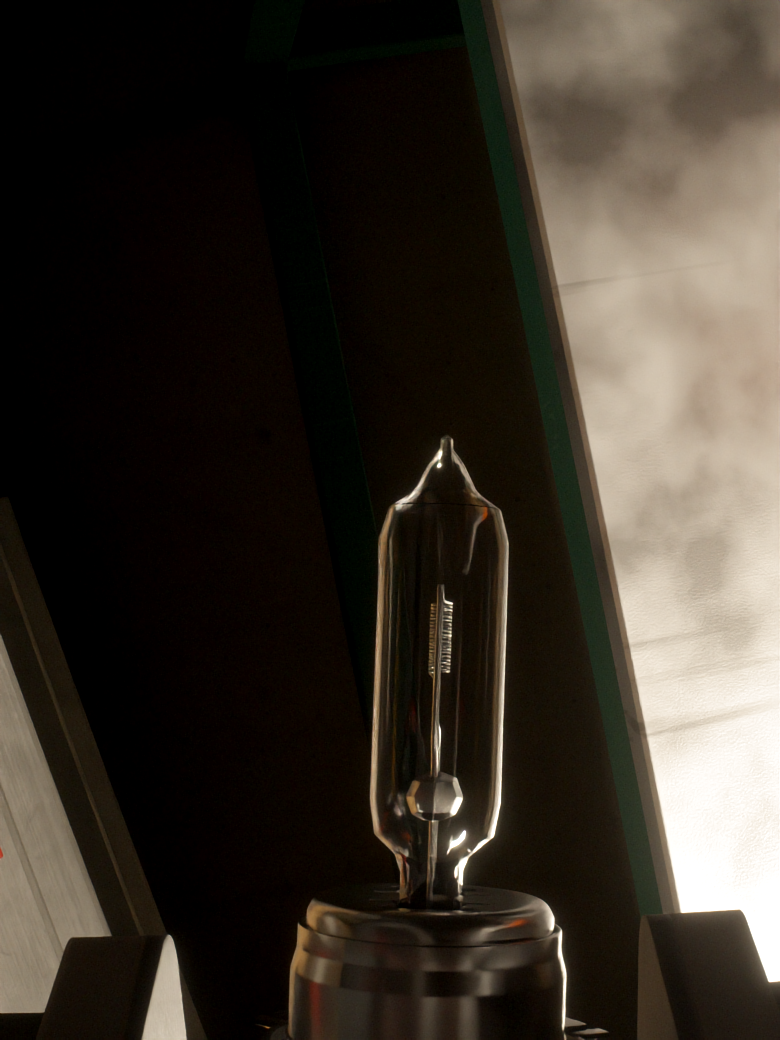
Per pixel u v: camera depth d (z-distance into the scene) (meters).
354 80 1.312
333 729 1.279
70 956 0.107
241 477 1.277
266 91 1.160
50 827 0.657
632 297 0.479
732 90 0.489
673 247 0.483
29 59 1.263
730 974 0.103
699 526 0.479
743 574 0.481
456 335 1.316
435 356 1.311
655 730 0.473
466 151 1.326
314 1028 0.096
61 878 0.654
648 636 0.474
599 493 0.474
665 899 0.480
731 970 0.103
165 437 1.267
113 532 1.255
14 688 0.664
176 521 1.265
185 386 1.272
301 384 1.156
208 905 1.252
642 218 0.481
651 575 0.476
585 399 0.475
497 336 1.322
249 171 1.292
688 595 0.477
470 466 1.312
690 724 0.475
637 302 0.480
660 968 0.104
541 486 1.322
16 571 0.995
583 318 0.476
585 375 0.475
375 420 1.299
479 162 1.328
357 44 1.175
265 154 1.157
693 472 0.480
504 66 0.479
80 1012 0.101
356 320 1.301
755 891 0.476
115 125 1.274
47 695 0.828
